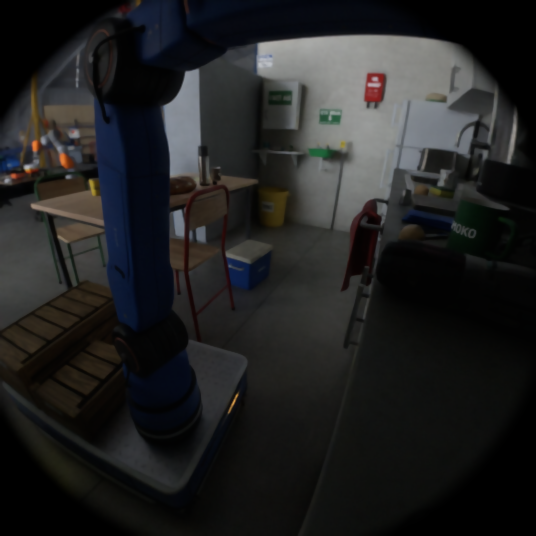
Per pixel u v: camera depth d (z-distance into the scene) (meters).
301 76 2.849
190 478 0.648
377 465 0.136
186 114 2.335
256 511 0.761
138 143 0.370
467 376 0.194
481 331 0.245
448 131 1.863
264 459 0.923
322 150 2.774
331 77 2.722
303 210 3.499
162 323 0.607
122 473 0.641
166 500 0.632
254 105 3.052
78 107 9.197
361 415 0.166
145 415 0.628
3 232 2.987
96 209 1.199
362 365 0.207
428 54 2.221
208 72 2.221
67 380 0.729
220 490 0.817
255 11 0.196
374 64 2.487
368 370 0.202
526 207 0.563
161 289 0.536
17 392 0.785
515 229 0.331
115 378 0.766
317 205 3.389
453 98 1.499
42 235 2.902
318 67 2.733
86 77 0.329
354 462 0.139
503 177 0.598
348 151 2.969
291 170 3.358
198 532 0.689
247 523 0.726
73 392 0.704
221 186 1.297
